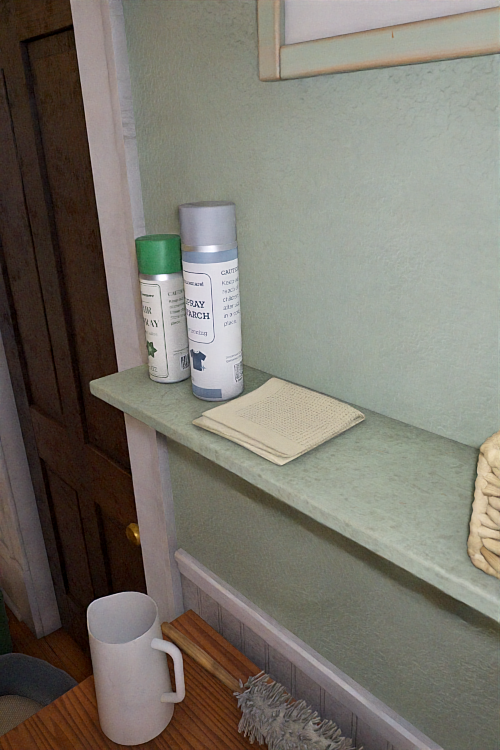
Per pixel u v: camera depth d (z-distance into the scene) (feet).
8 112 4.396
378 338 2.148
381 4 1.738
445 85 1.707
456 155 1.742
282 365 2.578
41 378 5.467
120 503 4.876
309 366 2.455
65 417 5.230
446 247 1.849
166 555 3.839
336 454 1.962
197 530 3.581
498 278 1.754
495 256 1.742
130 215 3.000
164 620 4.228
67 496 5.872
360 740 2.951
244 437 2.038
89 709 3.116
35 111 4.097
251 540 3.166
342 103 1.977
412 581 2.371
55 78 3.755
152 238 2.396
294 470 1.879
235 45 2.252
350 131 1.985
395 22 1.722
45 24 3.613
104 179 3.127
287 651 3.151
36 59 3.877
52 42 3.695
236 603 3.371
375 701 2.740
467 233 1.785
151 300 2.440
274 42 2.017
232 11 2.215
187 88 2.520
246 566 3.280
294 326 2.453
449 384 1.983
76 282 4.364
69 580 6.700
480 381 1.894
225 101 2.376
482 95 1.639
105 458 4.854
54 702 3.163
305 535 2.804
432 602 2.323
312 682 3.123
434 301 1.935
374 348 2.175
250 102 2.279
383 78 1.843
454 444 1.994
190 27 2.402
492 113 1.633
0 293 5.550
